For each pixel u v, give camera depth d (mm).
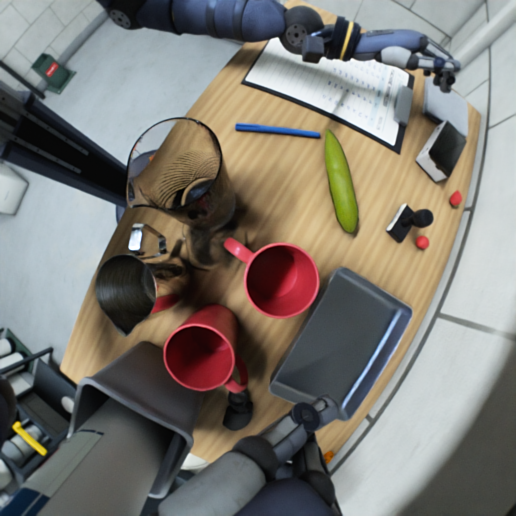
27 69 954
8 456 415
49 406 1003
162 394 203
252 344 297
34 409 902
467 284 251
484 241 248
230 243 223
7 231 1146
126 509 90
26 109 270
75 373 287
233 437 290
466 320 227
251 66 310
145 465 134
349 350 296
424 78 323
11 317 1122
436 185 313
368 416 292
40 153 342
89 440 122
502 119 262
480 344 190
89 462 102
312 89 310
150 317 195
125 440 139
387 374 299
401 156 313
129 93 1204
